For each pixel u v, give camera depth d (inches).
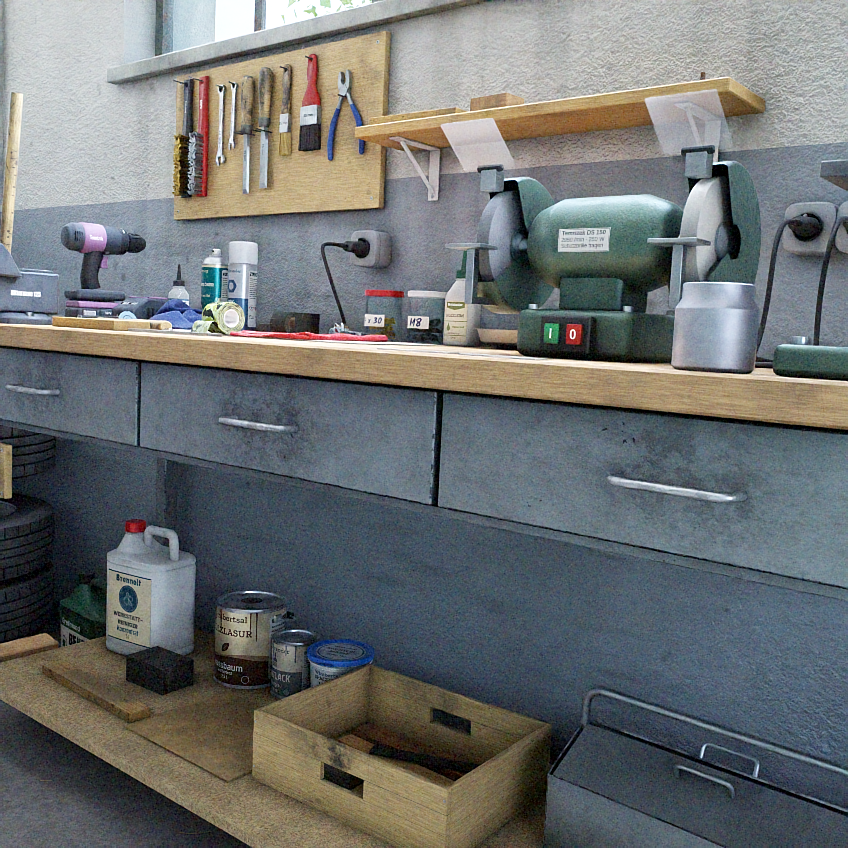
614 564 63.50
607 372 36.41
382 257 73.85
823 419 31.38
